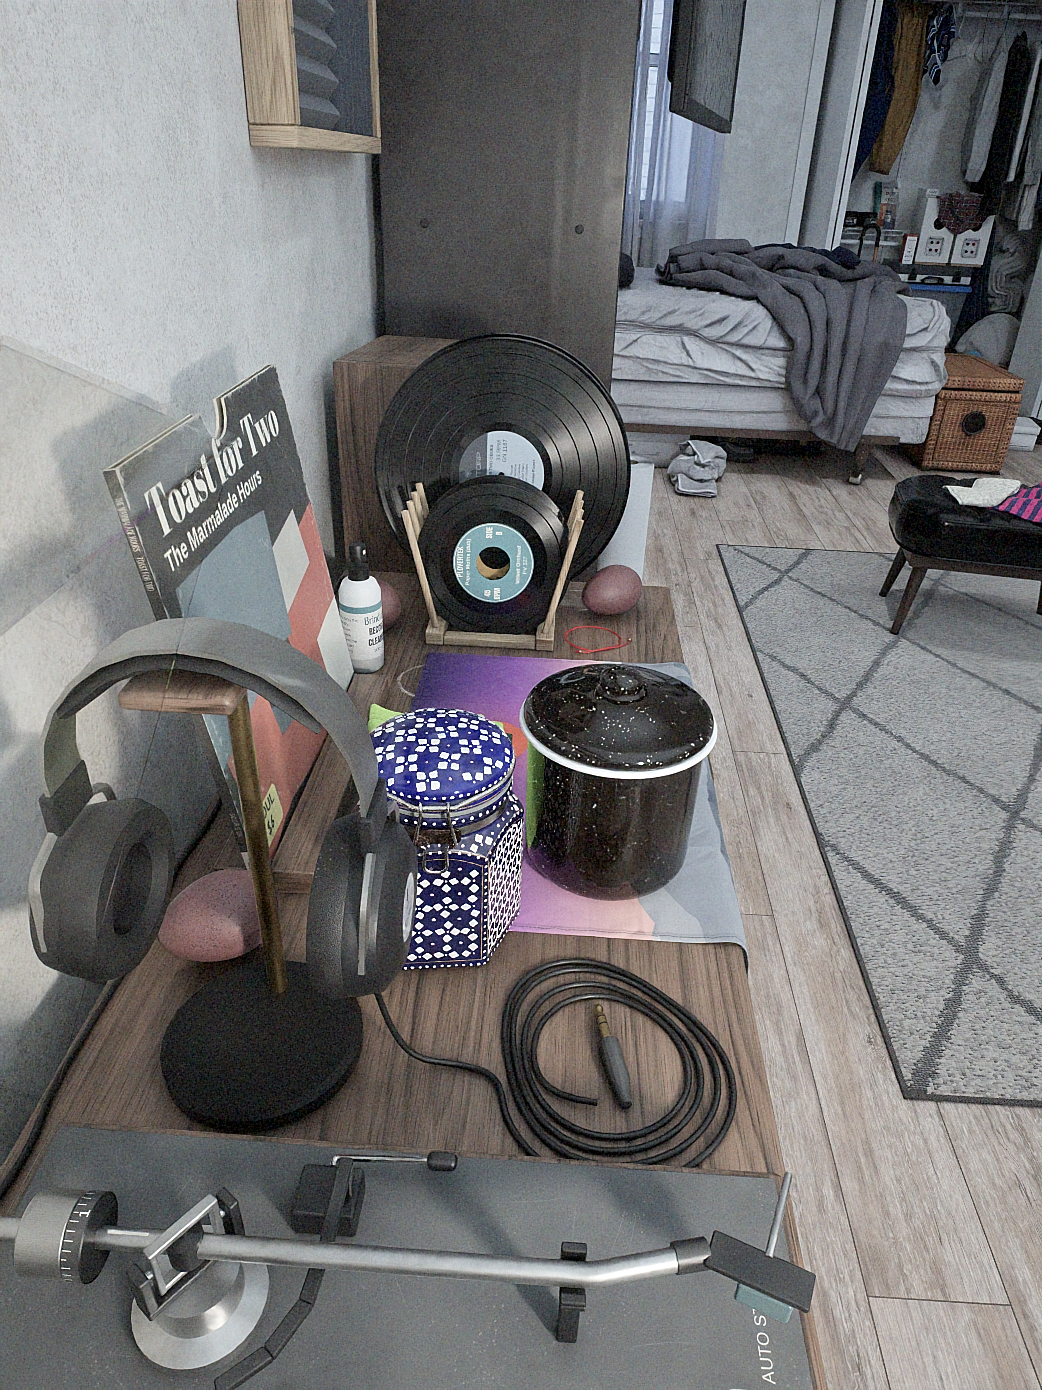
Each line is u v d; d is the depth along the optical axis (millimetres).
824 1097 1373
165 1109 527
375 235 1534
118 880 502
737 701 2382
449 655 1015
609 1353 365
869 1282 1143
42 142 572
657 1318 377
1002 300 5646
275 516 758
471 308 1511
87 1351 358
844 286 4040
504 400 1043
